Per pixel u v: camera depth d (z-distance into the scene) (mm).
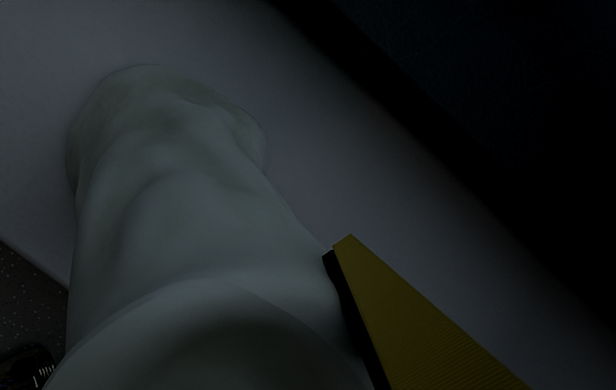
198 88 149
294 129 163
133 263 65
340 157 165
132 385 57
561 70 130
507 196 150
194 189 75
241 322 56
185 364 62
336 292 58
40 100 162
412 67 130
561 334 183
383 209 170
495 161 137
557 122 134
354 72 159
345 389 57
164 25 154
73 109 162
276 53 156
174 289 55
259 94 159
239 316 55
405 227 172
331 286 59
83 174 143
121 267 67
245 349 61
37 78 160
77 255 87
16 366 260
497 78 131
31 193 171
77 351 55
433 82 131
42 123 164
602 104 132
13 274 265
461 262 175
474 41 128
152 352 55
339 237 173
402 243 173
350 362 56
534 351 185
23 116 163
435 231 172
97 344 54
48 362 277
